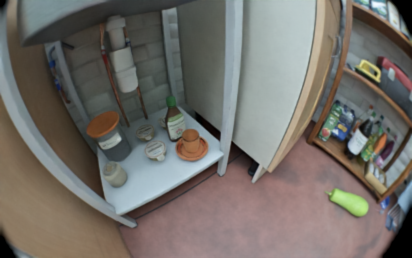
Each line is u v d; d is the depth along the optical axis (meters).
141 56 0.551
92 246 0.185
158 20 0.501
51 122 0.277
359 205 0.257
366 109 0.447
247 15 0.286
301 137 0.761
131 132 0.610
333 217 0.337
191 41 0.534
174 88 0.695
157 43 0.561
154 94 0.690
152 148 0.494
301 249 0.288
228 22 0.253
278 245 0.335
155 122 0.660
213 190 0.565
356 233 0.193
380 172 0.287
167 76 0.682
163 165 0.471
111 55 0.292
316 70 0.220
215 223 0.450
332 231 0.286
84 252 0.141
